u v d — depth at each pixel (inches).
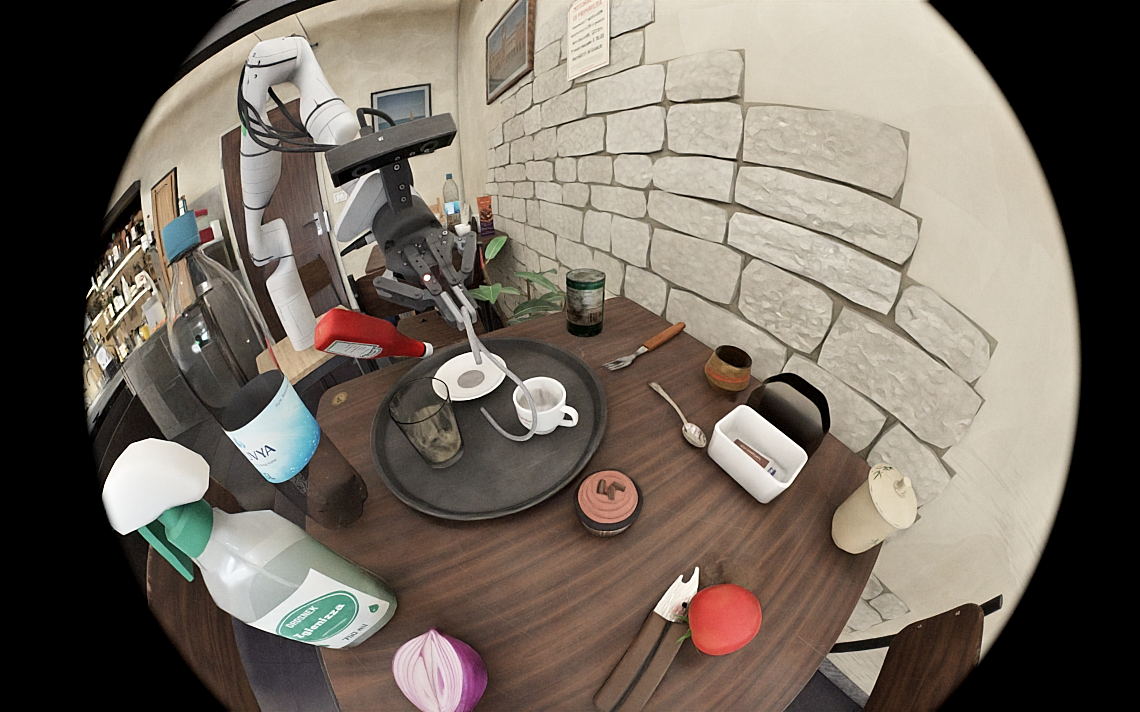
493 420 14.13
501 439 13.43
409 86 51.81
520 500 10.90
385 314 32.65
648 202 23.12
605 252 31.81
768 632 5.92
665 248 23.55
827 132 8.91
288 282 16.90
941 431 7.49
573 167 30.25
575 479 11.97
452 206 52.40
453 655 4.65
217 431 37.96
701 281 21.54
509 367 17.95
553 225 38.92
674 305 25.31
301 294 18.76
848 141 8.17
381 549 8.42
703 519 10.19
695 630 5.56
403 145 6.87
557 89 26.33
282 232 14.77
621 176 24.64
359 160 6.09
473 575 8.30
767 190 14.00
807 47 6.42
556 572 8.67
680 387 16.79
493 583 8.15
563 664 5.91
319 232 60.65
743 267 18.25
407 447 12.60
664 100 17.00
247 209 9.96
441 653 4.76
